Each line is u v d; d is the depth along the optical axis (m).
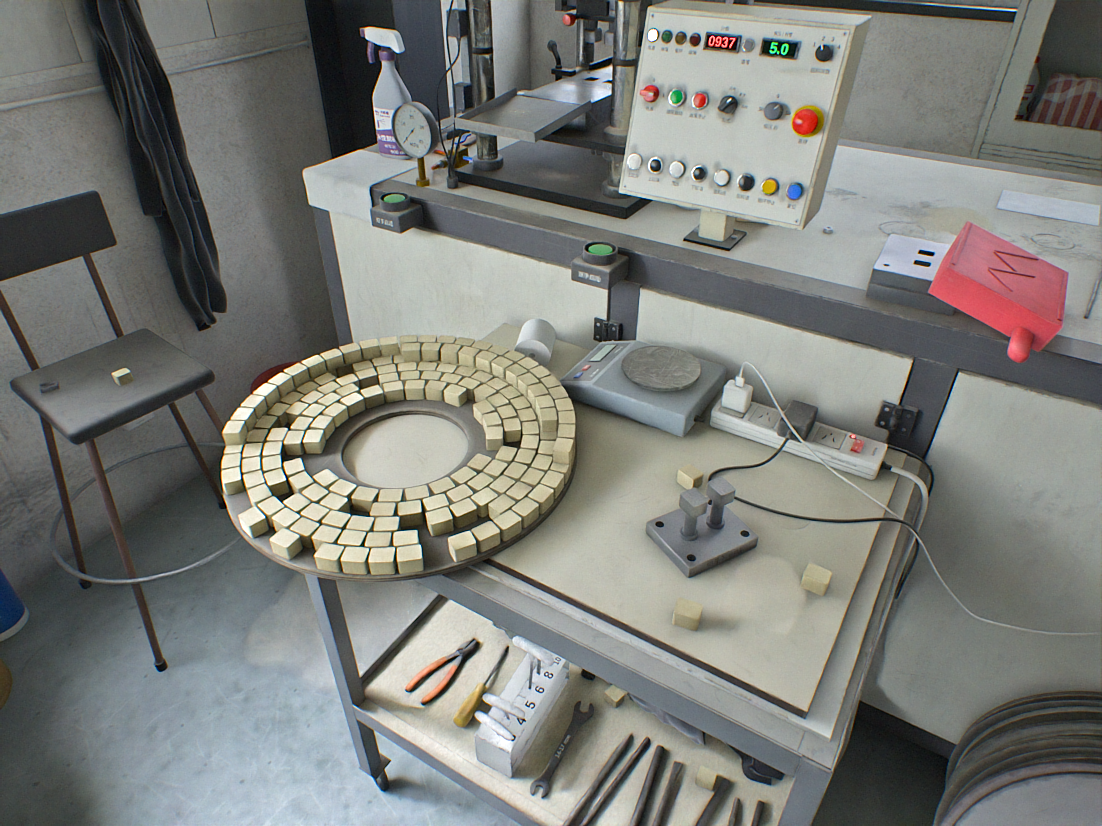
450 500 1.072
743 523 1.049
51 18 1.750
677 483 1.148
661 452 1.208
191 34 2.041
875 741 1.763
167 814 1.624
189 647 1.969
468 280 1.587
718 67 1.216
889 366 1.197
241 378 2.551
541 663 1.471
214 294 2.230
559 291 1.473
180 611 2.064
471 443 1.206
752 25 1.172
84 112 1.873
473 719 1.467
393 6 2.149
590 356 1.385
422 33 2.279
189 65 2.062
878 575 1.021
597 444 1.224
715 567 1.010
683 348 1.387
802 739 0.838
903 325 1.158
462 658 1.571
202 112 2.136
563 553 1.030
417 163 1.587
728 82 1.215
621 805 1.334
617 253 1.364
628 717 1.471
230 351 2.477
